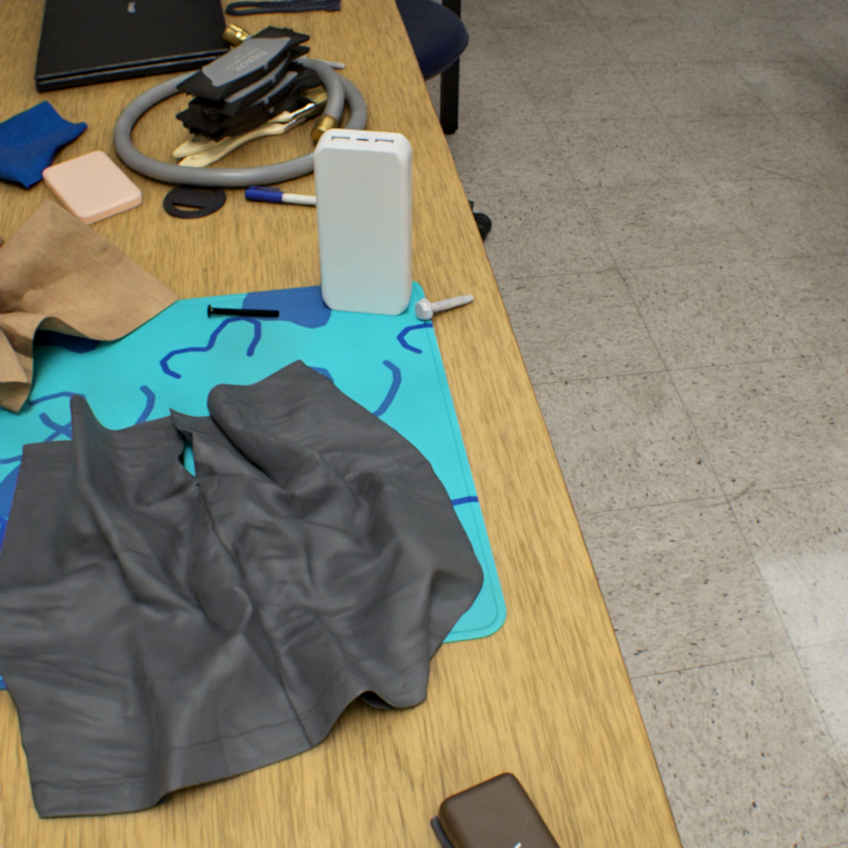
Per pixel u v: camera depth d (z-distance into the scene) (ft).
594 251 7.207
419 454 2.475
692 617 5.089
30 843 1.793
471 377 2.678
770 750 4.561
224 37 3.846
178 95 3.754
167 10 4.143
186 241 3.095
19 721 1.969
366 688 1.932
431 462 2.467
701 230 7.412
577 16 10.032
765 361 6.423
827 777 4.452
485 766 1.928
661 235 7.357
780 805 4.365
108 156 3.453
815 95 8.993
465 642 2.124
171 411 2.506
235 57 3.369
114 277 2.893
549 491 2.410
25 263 2.754
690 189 7.795
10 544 2.274
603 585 5.232
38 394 2.625
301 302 2.882
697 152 8.189
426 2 6.506
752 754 4.550
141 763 1.909
